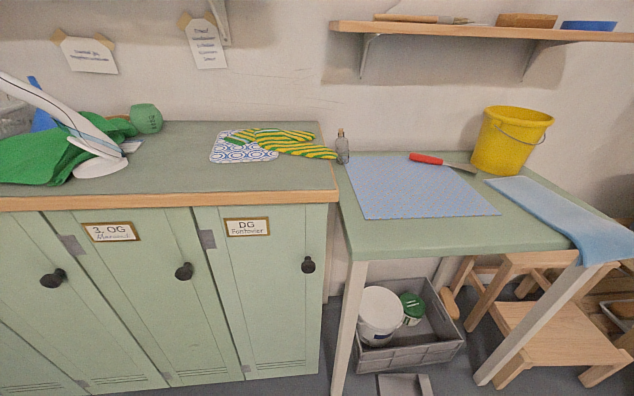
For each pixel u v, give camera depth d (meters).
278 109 0.743
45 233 0.466
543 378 1.008
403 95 0.753
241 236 0.513
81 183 0.441
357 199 0.607
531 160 0.945
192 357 0.768
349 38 0.644
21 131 0.620
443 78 0.730
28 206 0.412
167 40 0.613
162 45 0.619
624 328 1.013
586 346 0.888
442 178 0.703
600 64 0.748
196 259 0.540
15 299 0.555
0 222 0.444
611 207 1.130
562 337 0.911
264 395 0.931
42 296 0.558
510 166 0.714
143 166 0.499
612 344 0.897
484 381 0.955
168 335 0.690
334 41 0.646
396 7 0.608
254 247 0.537
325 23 0.618
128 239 0.489
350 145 0.838
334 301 1.257
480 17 0.637
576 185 1.039
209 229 0.497
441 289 1.281
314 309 0.687
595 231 0.522
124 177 0.462
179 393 0.927
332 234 0.987
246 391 0.939
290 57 0.659
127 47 0.615
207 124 0.712
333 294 1.282
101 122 0.573
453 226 0.537
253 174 0.487
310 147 0.581
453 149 0.884
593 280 0.962
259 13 0.592
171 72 0.659
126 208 0.453
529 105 0.811
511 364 0.897
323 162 0.540
